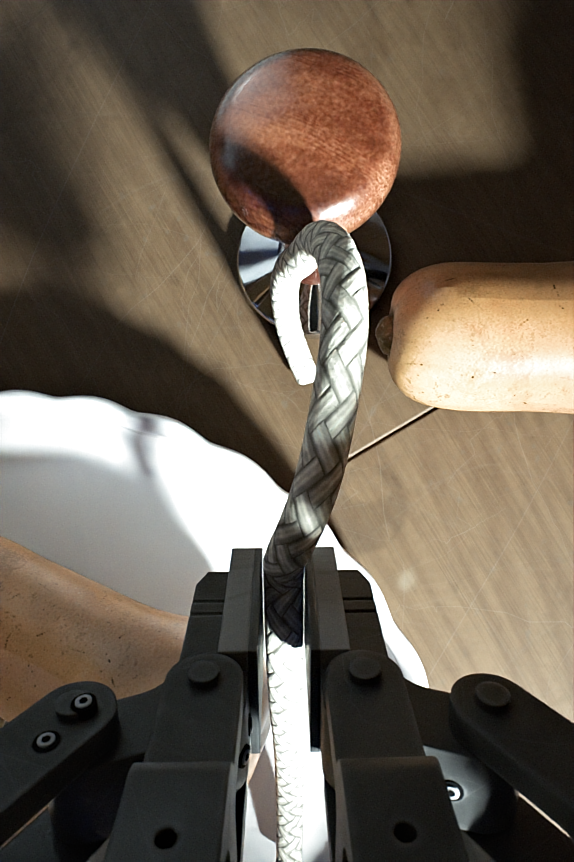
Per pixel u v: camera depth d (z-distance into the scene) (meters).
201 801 0.071
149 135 0.248
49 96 0.252
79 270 0.245
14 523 0.230
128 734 0.093
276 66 0.154
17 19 0.256
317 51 0.155
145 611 0.191
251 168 0.152
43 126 0.251
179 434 0.196
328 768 0.100
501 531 0.226
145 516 0.227
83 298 0.243
